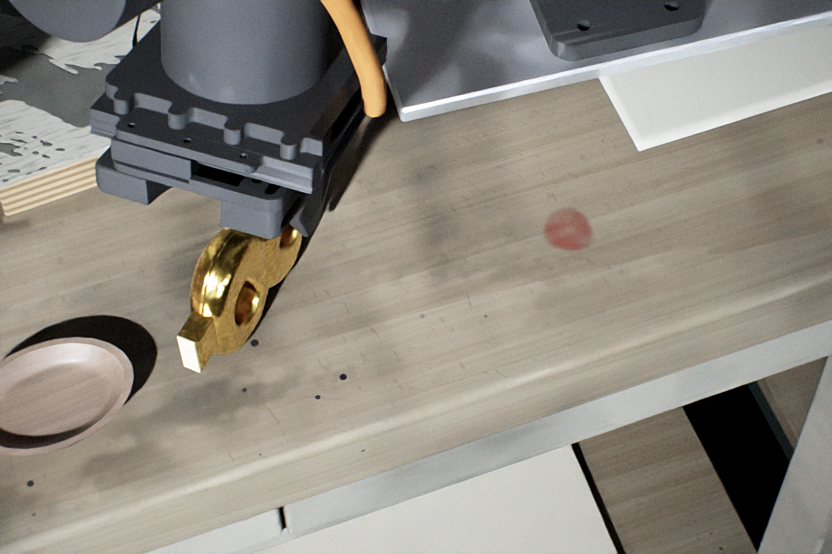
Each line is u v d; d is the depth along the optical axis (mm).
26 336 685
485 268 701
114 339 684
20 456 656
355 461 676
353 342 683
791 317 715
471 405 674
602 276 699
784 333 724
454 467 807
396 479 795
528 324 687
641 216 715
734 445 1623
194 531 674
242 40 562
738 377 841
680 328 688
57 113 716
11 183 700
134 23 743
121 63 590
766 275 699
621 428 1385
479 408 678
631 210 717
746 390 1655
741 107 746
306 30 571
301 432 661
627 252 705
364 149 734
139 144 570
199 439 660
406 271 701
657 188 723
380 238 709
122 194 587
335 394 670
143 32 740
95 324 688
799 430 1406
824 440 1010
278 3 557
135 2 485
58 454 656
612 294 694
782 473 1607
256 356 679
